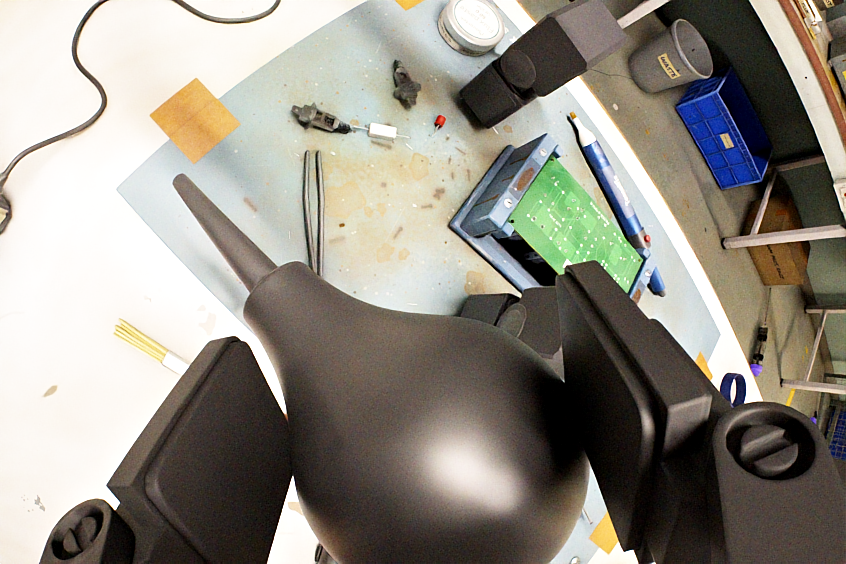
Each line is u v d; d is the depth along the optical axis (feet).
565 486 0.216
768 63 5.198
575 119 1.378
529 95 1.037
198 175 0.941
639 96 5.417
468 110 1.248
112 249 0.860
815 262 7.106
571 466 0.222
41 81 0.750
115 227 0.862
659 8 5.852
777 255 6.159
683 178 5.765
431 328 0.255
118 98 0.848
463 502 0.193
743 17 4.934
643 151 5.379
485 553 0.194
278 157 1.023
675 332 1.638
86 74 0.794
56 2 0.739
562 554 1.394
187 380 0.209
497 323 0.972
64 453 0.790
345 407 0.222
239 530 0.195
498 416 0.211
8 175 0.674
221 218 0.301
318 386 0.240
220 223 0.299
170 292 0.922
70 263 0.813
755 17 4.787
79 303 0.824
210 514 0.177
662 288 1.509
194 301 0.946
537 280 1.295
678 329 1.647
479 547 0.193
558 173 1.153
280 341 0.265
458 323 0.265
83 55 0.795
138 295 0.888
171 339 0.921
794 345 7.624
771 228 5.974
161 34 0.883
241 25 0.973
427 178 1.190
